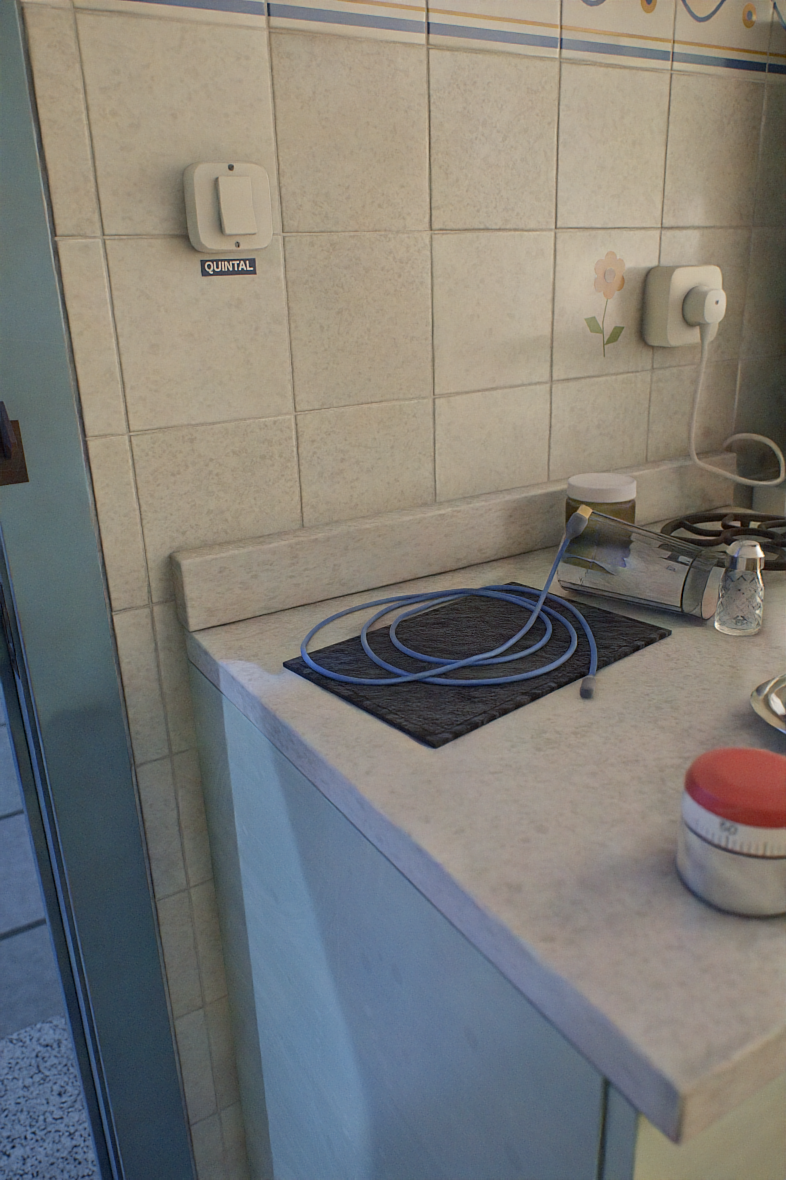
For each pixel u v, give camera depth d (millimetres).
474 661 669
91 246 675
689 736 574
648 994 374
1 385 659
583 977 384
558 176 875
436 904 470
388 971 545
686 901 427
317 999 673
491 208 846
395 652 705
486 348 887
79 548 722
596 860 459
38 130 639
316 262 771
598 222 916
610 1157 383
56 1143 1278
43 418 680
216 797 802
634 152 915
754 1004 367
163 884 865
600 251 928
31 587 711
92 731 771
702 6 909
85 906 815
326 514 845
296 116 727
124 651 778
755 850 401
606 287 945
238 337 753
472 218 838
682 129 939
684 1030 356
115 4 638
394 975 538
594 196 904
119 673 785
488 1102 466
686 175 960
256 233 703
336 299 790
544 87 840
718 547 943
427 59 773
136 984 868
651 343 986
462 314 862
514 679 645
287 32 706
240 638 754
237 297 743
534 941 406
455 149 809
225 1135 999
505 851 469
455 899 451
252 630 770
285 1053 780
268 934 750
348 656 701
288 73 714
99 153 660
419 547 870
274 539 799
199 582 760
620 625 741
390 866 511
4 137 616
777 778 413
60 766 765
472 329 873
